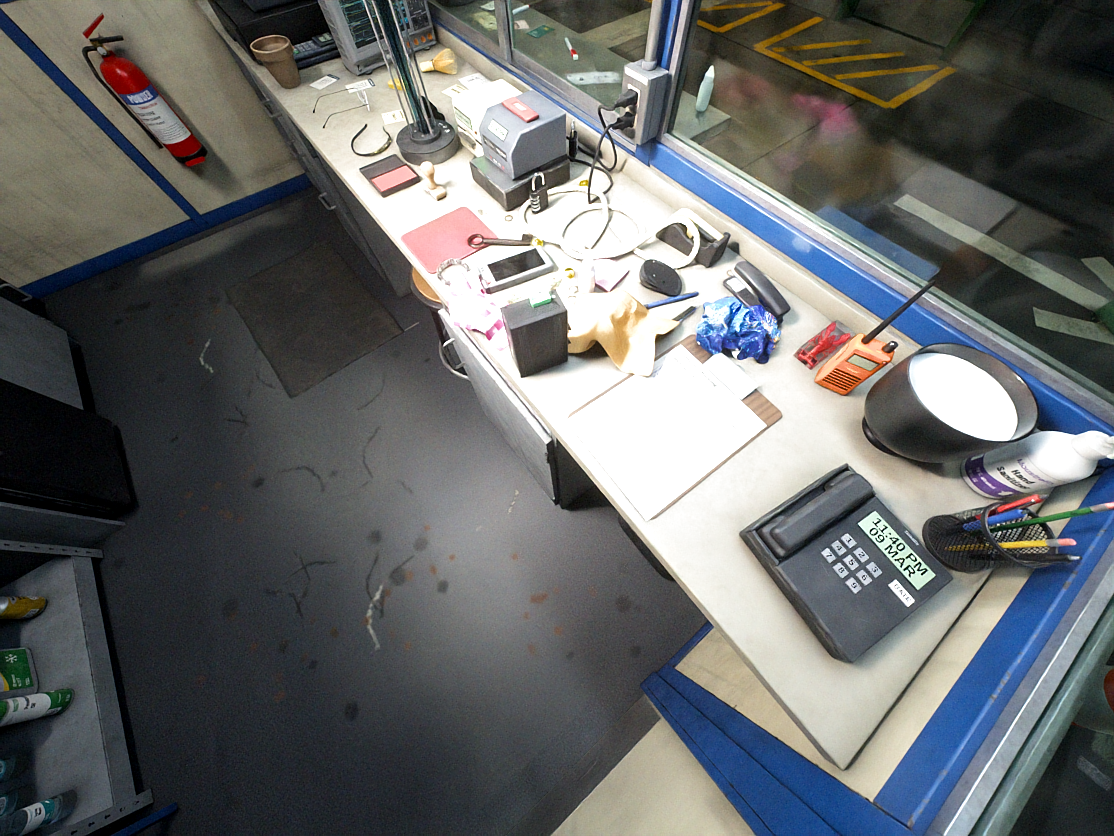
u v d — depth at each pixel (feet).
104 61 5.216
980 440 1.574
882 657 1.657
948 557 1.824
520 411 2.878
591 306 2.521
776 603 1.757
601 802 2.769
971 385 1.786
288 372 5.869
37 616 4.145
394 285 6.293
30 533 4.201
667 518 1.938
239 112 6.589
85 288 6.784
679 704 2.966
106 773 3.546
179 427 5.512
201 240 7.301
